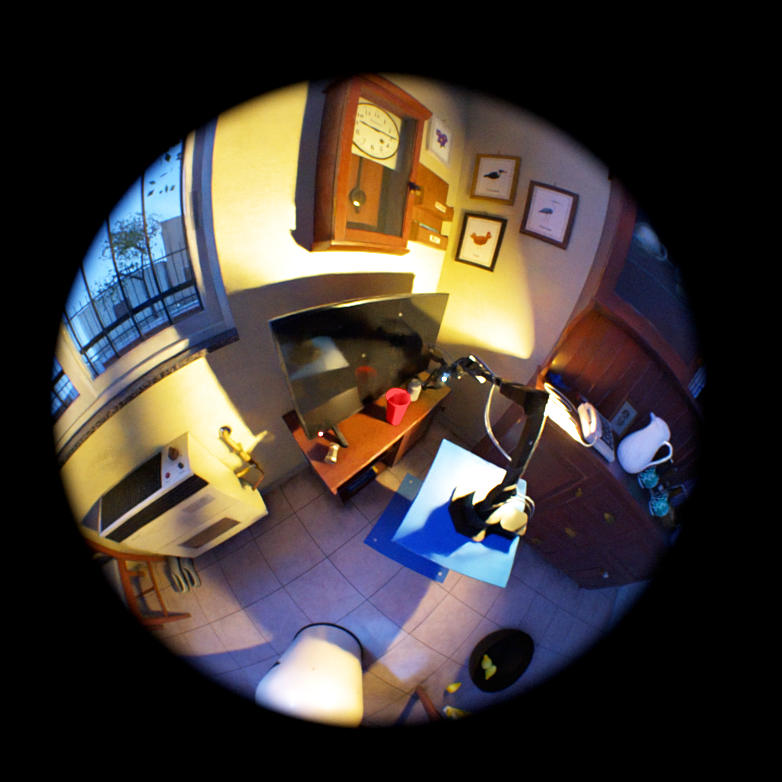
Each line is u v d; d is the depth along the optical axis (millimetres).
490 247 598
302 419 499
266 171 153
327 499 968
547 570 561
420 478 1125
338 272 518
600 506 306
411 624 468
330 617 473
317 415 539
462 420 1317
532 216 355
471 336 967
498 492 359
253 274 339
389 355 628
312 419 532
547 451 490
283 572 611
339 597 567
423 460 1225
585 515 367
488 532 412
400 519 914
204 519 409
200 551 439
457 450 643
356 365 535
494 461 713
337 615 488
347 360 494
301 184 233
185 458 333
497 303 752
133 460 228
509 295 681
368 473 1016
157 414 288
